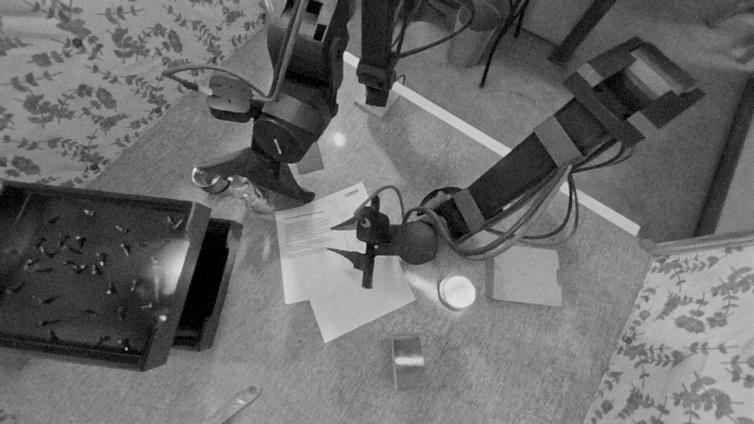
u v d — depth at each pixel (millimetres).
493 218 357
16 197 482
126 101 623
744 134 1536
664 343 484
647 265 610
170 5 588
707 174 1557
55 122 543
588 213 644
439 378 544
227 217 636
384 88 608
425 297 588
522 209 646
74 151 597
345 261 608
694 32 1857
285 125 285
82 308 444
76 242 474
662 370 460
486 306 584
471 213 387
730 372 383
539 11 1710
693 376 417
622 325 574
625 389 494
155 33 594
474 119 1652
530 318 577
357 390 538
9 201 473
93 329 435
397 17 1880
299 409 528
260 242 620
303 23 268
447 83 1726
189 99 728
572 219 640
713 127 1646
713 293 464
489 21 1617
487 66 1593
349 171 671
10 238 476
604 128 254
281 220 633
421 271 604
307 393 536
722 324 426
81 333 433
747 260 450
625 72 270
